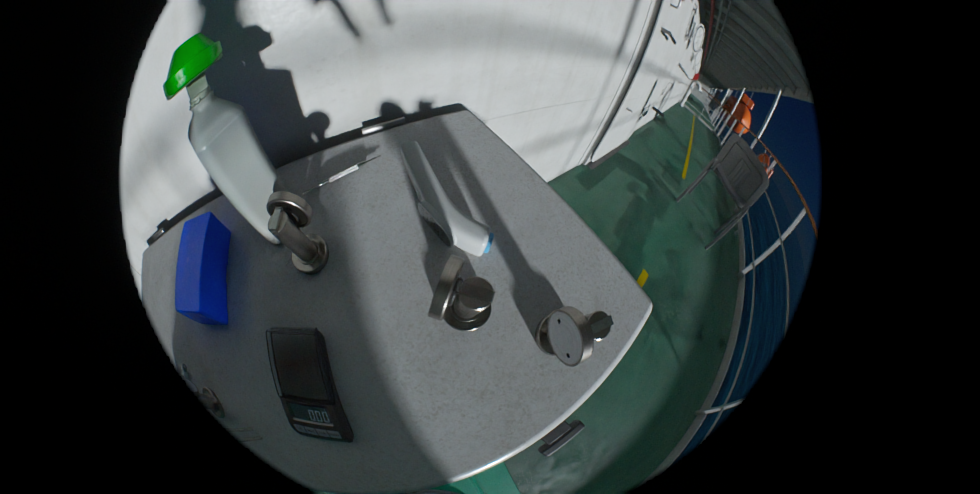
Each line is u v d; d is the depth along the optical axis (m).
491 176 0.305
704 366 0.324
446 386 0.127
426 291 0.189
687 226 1.065
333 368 0.116
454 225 0.205
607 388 0.445
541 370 0.142
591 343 0.099
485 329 0.170
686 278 0.776
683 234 1.011
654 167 1.500
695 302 0.654
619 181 1.280
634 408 0.331
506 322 0.176
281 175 0.251
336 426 0.064
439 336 0.160
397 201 0.256
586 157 1.296
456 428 0.096
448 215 0.212
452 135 0.358
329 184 0.257
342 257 0.196
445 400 0.117
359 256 0.201
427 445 0.078
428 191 0.229
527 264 0.221
